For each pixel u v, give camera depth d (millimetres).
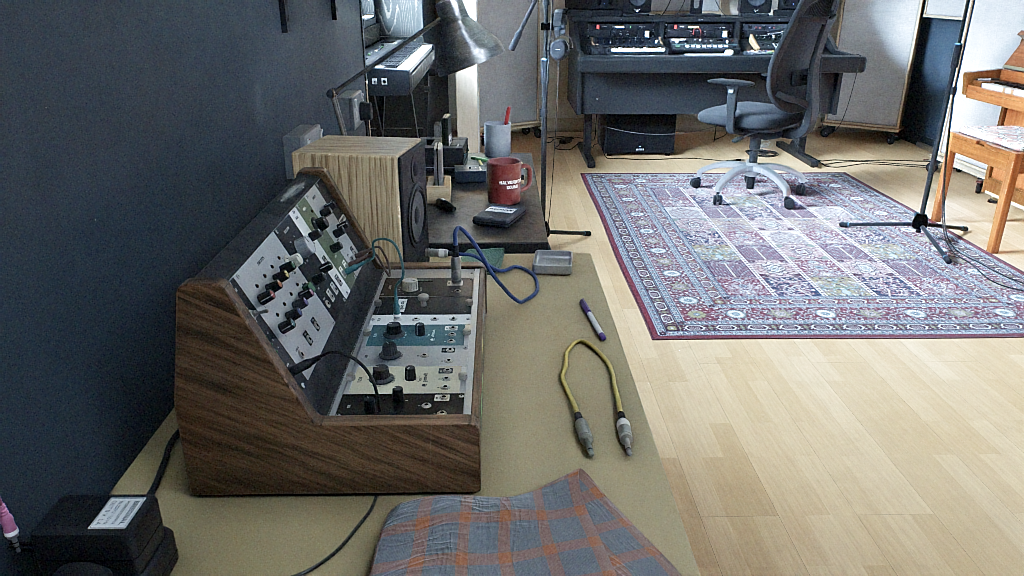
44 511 712
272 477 769
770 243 3846
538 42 6156
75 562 609
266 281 799
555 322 1182
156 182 950
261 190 1370
